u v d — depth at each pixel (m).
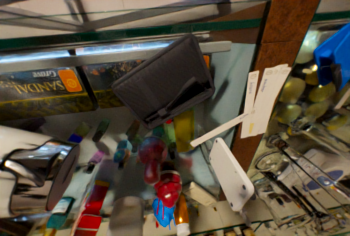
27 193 0.149
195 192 0.368
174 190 0.244
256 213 1.154
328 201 1.190
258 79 0.214
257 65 0.201
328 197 1.218
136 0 0.768
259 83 0.219
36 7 0.731
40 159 0.152
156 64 0.165
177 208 0.363
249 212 1.165
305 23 0.176
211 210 1.201
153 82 0.176
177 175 0.264
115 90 0.179
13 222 0.357
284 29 0.177
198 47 0.163
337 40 0.191
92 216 0.223
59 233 1.140
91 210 0.254
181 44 0.158
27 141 0.168
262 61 0.198
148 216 1.198
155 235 1.078
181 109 0.211
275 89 0.227
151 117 0.213
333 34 0.201
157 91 0.184
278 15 0.167
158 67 0.167
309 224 0.904
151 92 0.182
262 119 0.264
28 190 0.149
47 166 0.166
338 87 0.191
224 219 1.135
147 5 0.787
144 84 0.174
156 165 0.201
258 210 1.172
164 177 0.253
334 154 0.350
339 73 0.183
